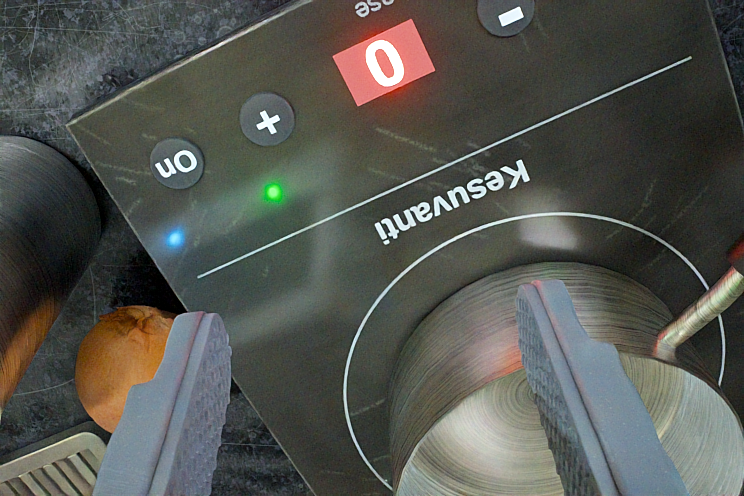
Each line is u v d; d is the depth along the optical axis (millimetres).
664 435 417
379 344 394
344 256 373
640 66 337
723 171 360
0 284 306
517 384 404
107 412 395
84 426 478
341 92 338
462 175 357
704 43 333
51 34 383
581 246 374
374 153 351
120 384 389
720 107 346
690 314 309
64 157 403
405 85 338
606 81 340
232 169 352
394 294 382
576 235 372
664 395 412
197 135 344
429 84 338
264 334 390
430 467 425
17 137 396
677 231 372
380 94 339
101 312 453
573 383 164
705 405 376
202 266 373
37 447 482
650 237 373
